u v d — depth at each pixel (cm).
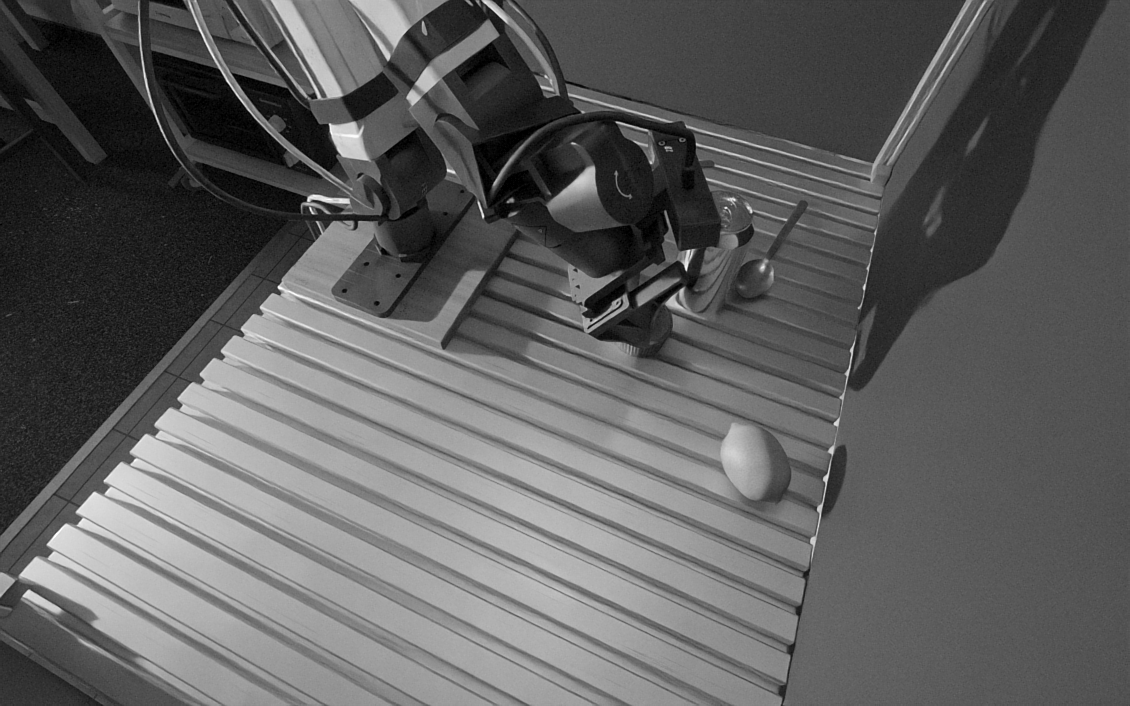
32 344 146.9
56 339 147.8
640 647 45.7
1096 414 22.6
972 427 31.4
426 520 52.1
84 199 174.9
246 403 58.2
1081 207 28.8
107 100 200.9
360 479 52.9
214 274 159.6
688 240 42.1
